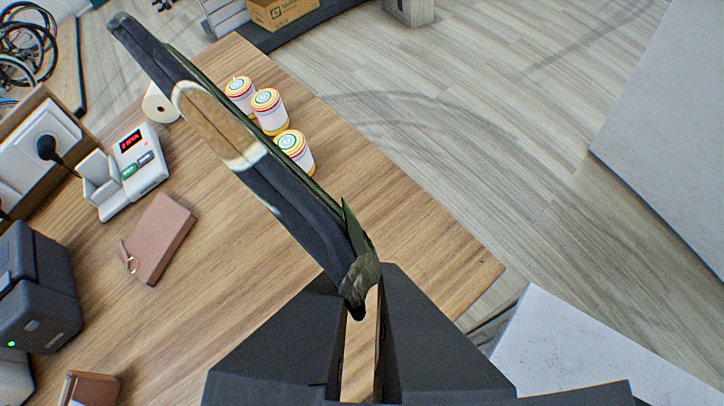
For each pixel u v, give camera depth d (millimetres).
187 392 317
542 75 1704
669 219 1171
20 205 455
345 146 445
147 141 458
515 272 1234
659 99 941
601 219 1272
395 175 416
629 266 1151
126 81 2227
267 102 421
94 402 278
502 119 1582
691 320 974
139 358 339
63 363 338
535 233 1295
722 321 929
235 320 354
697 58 719
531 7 2052
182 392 317
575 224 1283
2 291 274
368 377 312
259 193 94
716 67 675
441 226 378
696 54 714
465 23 1986
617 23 1931
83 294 388
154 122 528
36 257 333
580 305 1124
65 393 247
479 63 1786
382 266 133
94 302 380
